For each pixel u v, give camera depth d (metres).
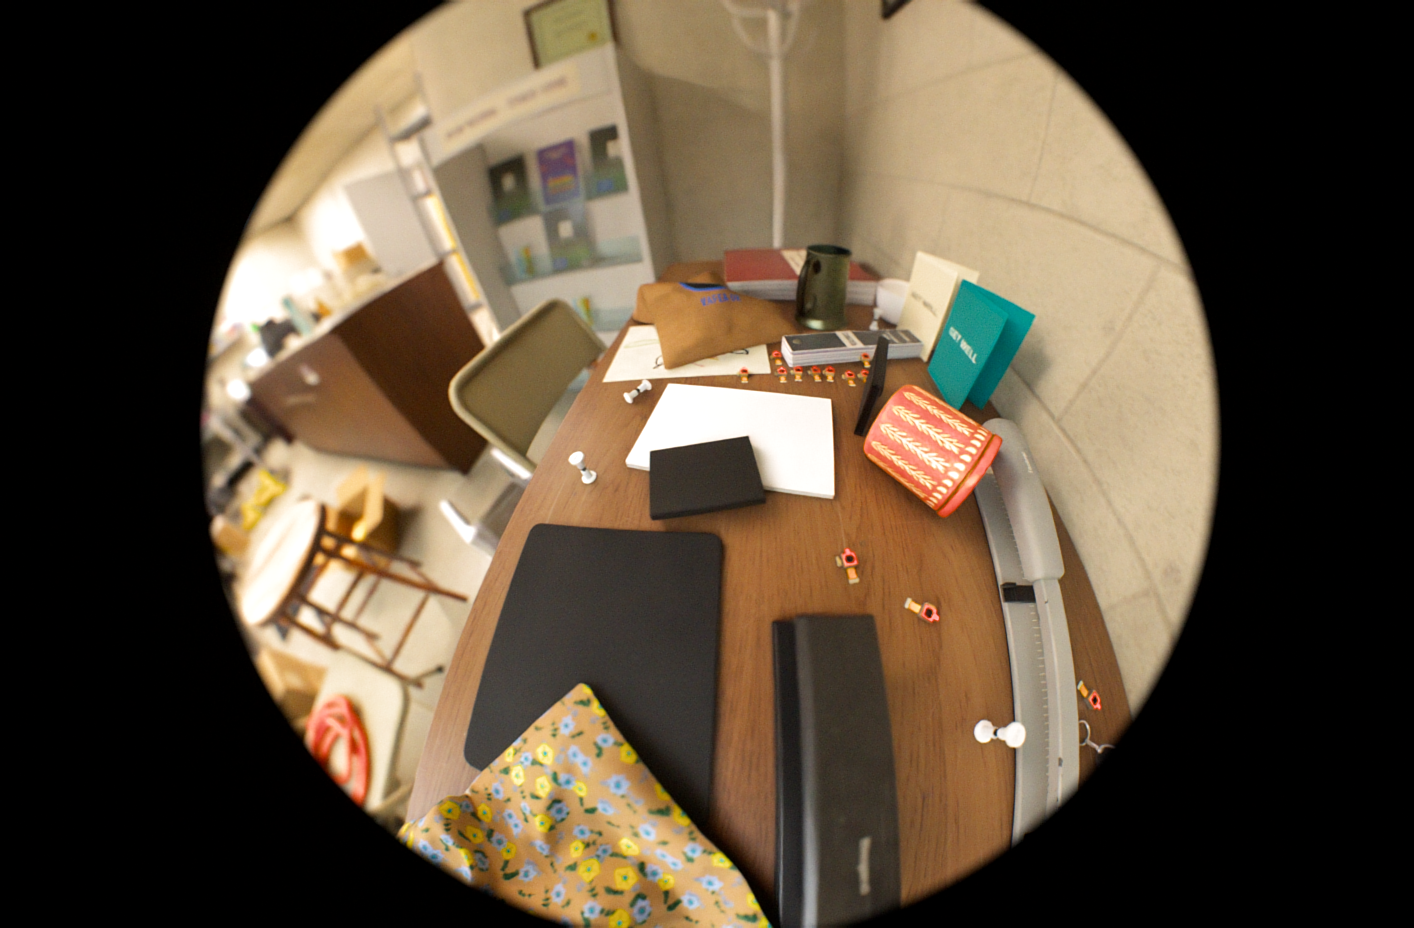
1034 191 0.205
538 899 0.059
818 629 0.142
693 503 0.262
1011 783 0.088
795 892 0.070
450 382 1.217
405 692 0.357
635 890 0.073
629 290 1.217
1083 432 0.199
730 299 0.456
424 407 1.078
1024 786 0.079
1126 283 0.129
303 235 2.096
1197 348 0.074
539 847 0.089
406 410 0.985
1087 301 0.177
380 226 1.814
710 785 0.128
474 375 0.512
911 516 0.250
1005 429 0.225
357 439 1.219
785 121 0.620
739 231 1.155
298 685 0.378
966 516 0.239
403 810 0.250
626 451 0.338
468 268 0.982
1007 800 0.081
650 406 0.389
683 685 0.175
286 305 0.589
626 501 0.292
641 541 0.257
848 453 0.308
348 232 2.260
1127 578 0.128
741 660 0.188
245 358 1.604
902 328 0.462
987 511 0.230
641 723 0.158
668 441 0.333
